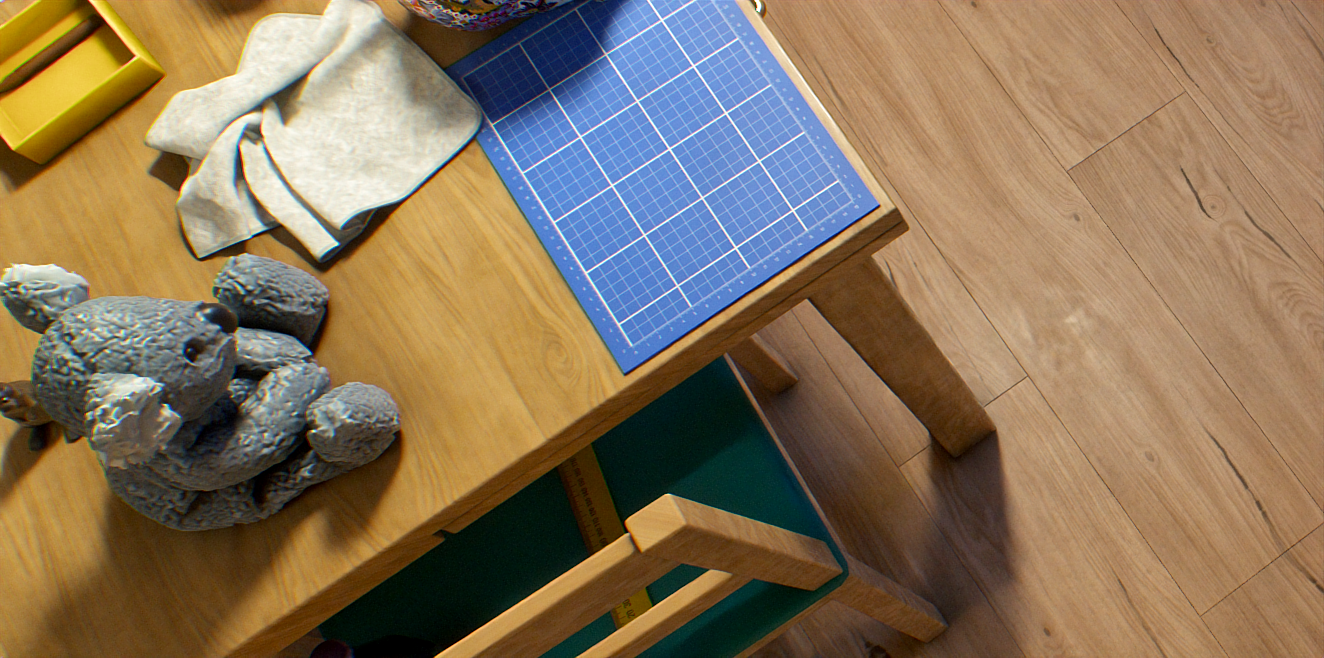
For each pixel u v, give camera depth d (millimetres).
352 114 1168
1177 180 1968
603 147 1161
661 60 1184
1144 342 1901
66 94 1172
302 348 1082
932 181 1965
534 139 1163
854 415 1870
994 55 2021
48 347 922
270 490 1060
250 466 1022
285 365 1071
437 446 1091
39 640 1048
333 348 1113
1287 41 2030
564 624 965
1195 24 2037
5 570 1063
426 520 1076
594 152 1160
